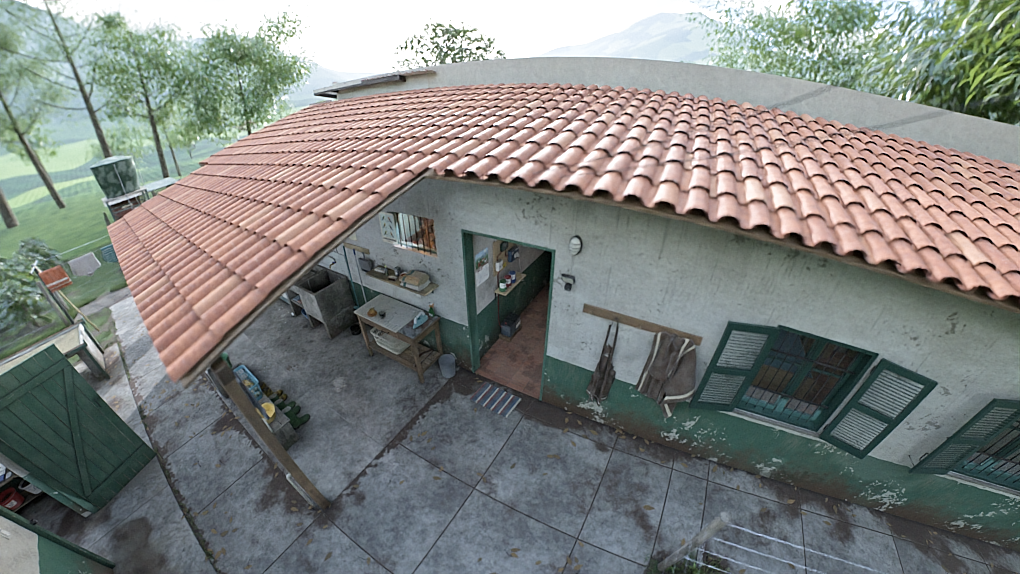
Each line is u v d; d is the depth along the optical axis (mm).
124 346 4783
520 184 2580
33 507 2111
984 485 1664
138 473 2804
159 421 3510
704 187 2292
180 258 2526
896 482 2196
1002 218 1535
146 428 3366
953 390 1662
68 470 2066
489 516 2990
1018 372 1332
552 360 3884
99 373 3922
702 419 3185
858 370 2128
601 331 3346
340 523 2805
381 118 4770
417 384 4562
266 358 4848
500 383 4603
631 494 3127
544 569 2520
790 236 1777
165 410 3688
